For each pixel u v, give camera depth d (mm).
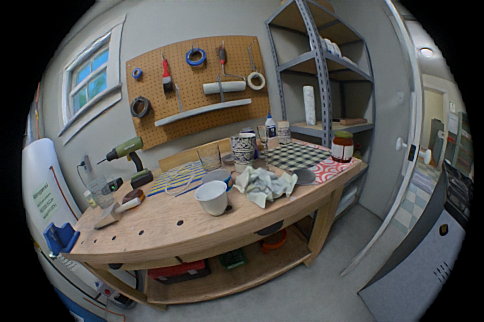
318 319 358
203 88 562
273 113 828
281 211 271
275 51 642
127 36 243
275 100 796
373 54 422
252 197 285
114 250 160
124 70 367
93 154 445
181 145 700
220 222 247
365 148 954
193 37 451
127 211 307
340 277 578
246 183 304
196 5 312
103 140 463
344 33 438
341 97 991
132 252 176
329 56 385
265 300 591
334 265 688
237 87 615
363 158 1008
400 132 529
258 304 570
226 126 756
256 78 675
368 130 860
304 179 310
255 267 659
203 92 611
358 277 503
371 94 675
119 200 384
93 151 439
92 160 450
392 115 555
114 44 214
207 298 510
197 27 421
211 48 509
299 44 659
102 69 286
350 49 597
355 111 926
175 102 576
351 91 866
